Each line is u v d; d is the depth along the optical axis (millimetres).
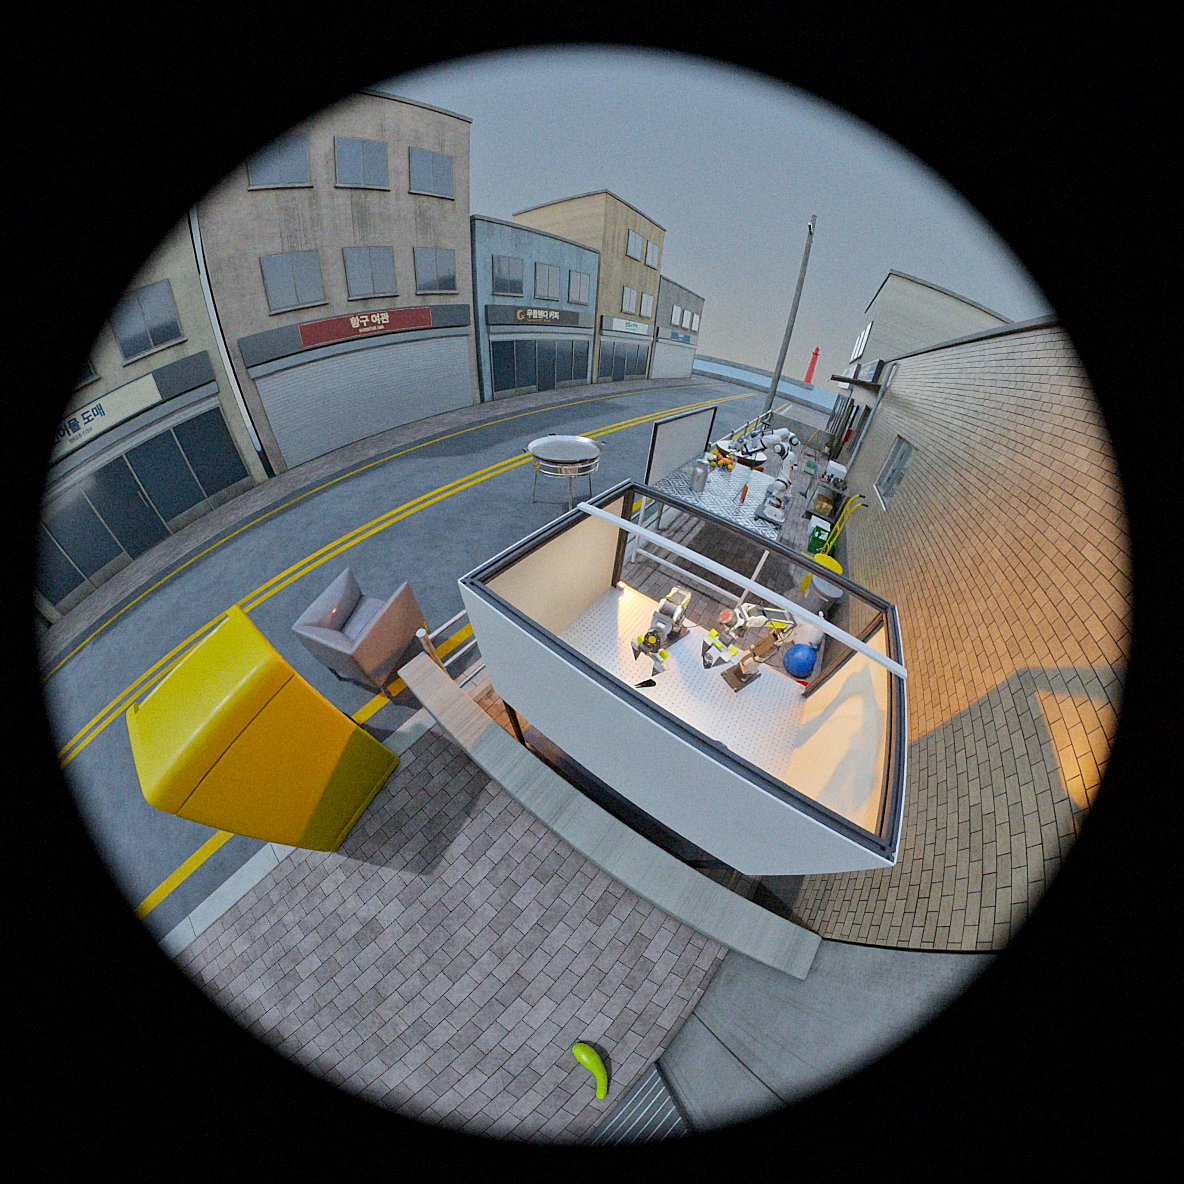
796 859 561
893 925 476
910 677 1204
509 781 1216
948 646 989
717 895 887
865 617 2101
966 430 1189
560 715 948
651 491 1359
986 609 799
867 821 506
